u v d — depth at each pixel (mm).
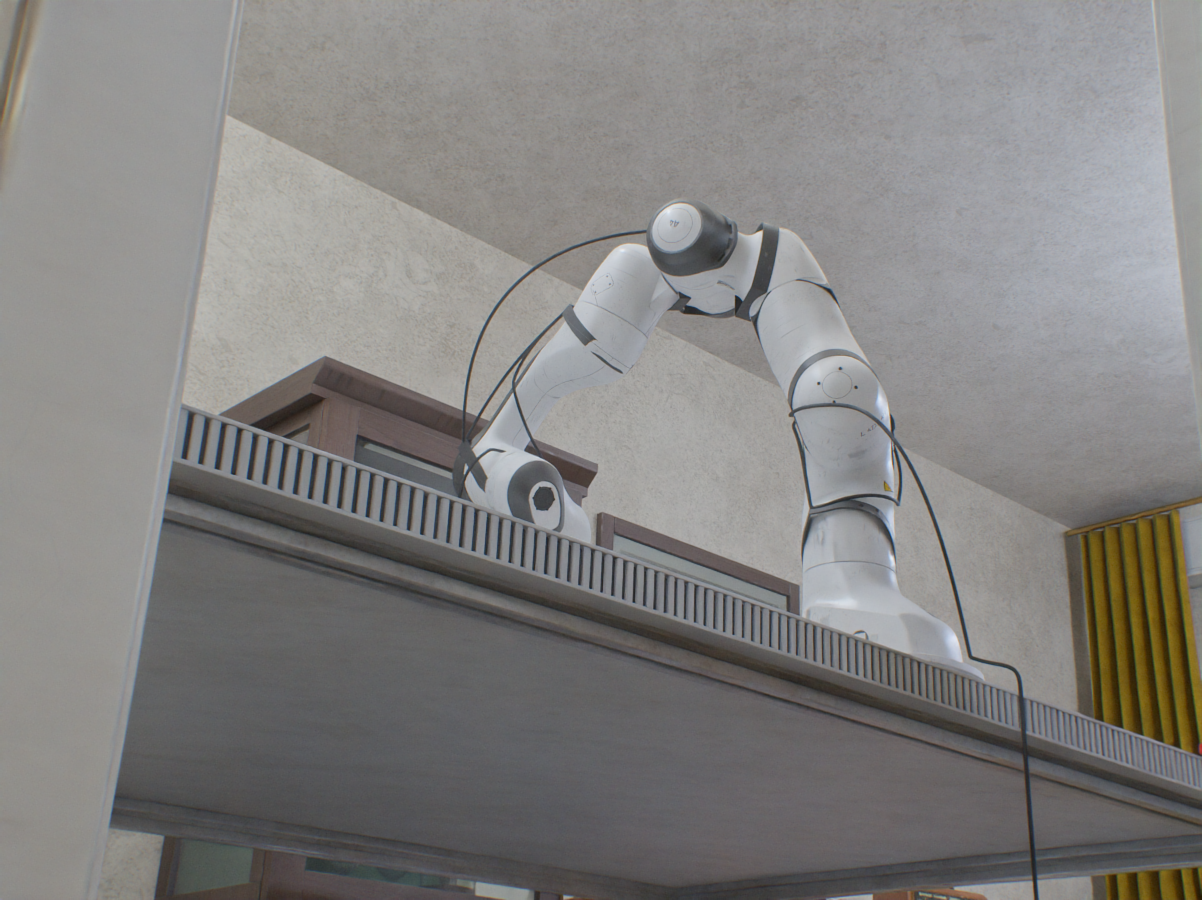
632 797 2203
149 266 446
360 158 3640
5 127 431
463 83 3362
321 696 1726
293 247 3535
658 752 1932
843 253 3955
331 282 3584
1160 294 4100
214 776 2152
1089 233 3835
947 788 2063
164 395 438
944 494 5163
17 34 451
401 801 2286
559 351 2077
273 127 3541
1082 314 4210
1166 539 5256
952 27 3143
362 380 3035
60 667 397
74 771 393
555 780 2112
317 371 2986
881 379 4611
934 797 2121
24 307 416
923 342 4386
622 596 1326
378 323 3649
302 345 3479
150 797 2306
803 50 3221
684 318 4301
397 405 3099
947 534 5111
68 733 394
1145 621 5238
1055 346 4384
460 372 3790
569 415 4016
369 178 3715
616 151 3574
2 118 440
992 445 5025
